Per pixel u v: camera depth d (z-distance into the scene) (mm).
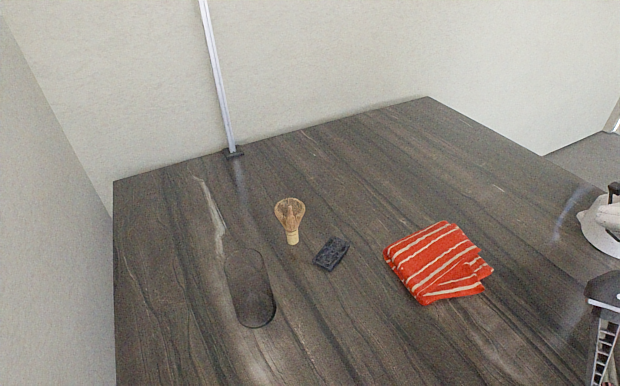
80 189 907
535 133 2121
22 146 638
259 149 1118
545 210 830
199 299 670
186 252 772
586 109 2279
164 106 1006
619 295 339
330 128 1212
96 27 816
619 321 341
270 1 972
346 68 1219
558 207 836
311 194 921
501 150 1058
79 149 960
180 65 962
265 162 1055
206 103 1061
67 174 843
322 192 926
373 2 1118
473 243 756
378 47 1228
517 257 717
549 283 659
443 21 1292
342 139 1147
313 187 945
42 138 750
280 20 1017
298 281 697
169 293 683
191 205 905
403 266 683
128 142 1016
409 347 575
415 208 859
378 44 1221
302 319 628
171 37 909
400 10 1181
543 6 1497
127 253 774
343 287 681
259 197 920
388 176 971
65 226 728
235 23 964
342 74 1226
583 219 779
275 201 904
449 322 608
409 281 658
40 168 692
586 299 365
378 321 618
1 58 654
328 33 1111
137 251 779
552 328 584
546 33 1615
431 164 1011
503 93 1726
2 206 508
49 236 636
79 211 846
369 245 767
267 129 1216
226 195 933
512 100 1798
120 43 861
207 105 1066
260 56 1054
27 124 691
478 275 669
